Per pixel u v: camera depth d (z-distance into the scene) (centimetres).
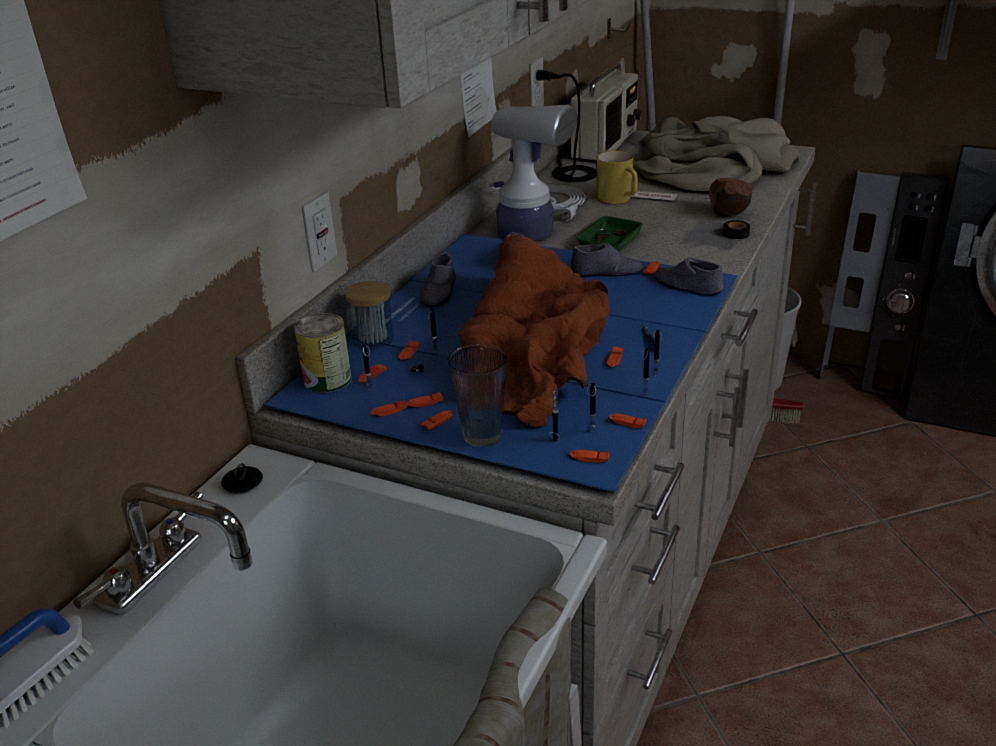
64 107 110.4
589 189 225.2
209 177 134.2
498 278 163.9
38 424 115.7
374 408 147.8
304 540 146.8
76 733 111.5
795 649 222.9
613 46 271.9
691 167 221.0
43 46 106.4
